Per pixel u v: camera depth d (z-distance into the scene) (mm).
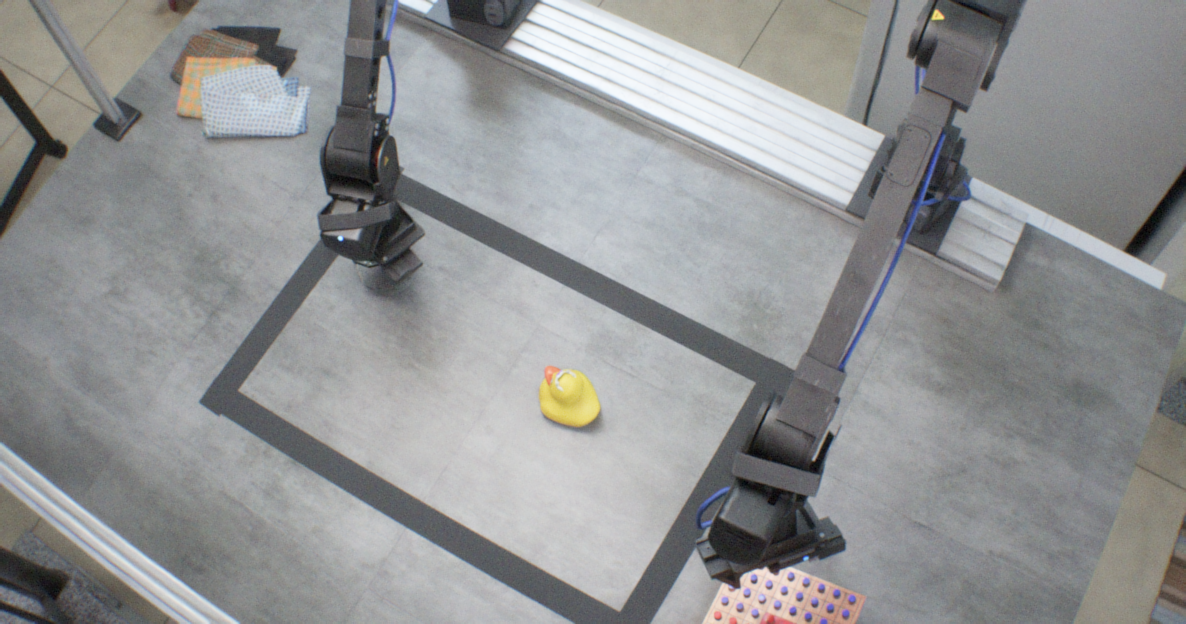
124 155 1667
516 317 1529
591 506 1412
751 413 1460
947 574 1358
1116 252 1551
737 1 2859
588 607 1356
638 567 1376
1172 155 1810
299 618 1354
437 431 1461
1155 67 1674
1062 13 1698
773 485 1039
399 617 1354
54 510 823
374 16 1232
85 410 1482
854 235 1570
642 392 1477
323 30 1758
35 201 1637
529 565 1380
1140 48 1661
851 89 2173
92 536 816
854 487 1412
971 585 1350
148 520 1412
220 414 1476
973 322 1507
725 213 1590
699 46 2798
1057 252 1550
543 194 1611
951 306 1518
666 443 1446
